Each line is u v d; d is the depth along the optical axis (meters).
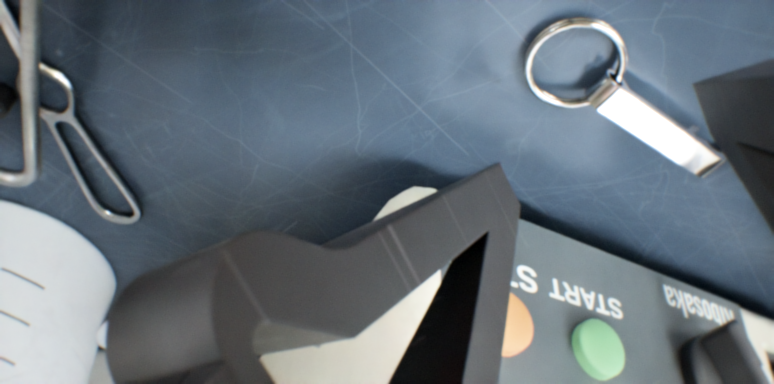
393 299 0.071
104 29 0.160
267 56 0.165
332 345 0.182
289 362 0.225
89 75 0.174
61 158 0.206
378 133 0.187
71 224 0.241
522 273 0.170
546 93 0.165
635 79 0.162
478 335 0.085
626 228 0.217
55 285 0.224
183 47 0.164
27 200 0.229
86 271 0.242
